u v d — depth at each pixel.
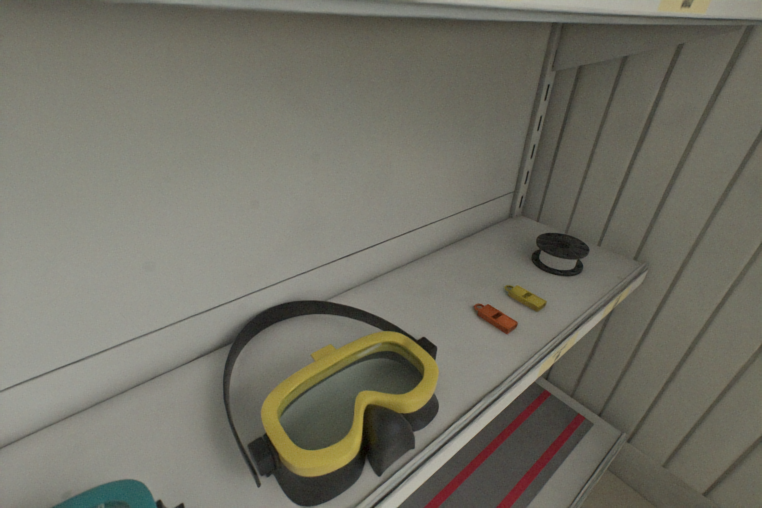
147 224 0.328
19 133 0.255
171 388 0.384
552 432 0.742
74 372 0.345
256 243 0.407
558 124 0.661
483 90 0.535
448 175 0.569
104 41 0.261
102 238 0.311
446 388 0.390
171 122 0.306
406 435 0.299
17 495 0.300
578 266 0.592
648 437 0.731
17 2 0.231
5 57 0.237
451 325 0.473
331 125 0.402
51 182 0.276
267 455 0.276
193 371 0.403
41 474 0.313
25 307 0.300
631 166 0.596
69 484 0.306
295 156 0.391
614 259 0.618
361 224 0.496
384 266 0.566
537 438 0.731
